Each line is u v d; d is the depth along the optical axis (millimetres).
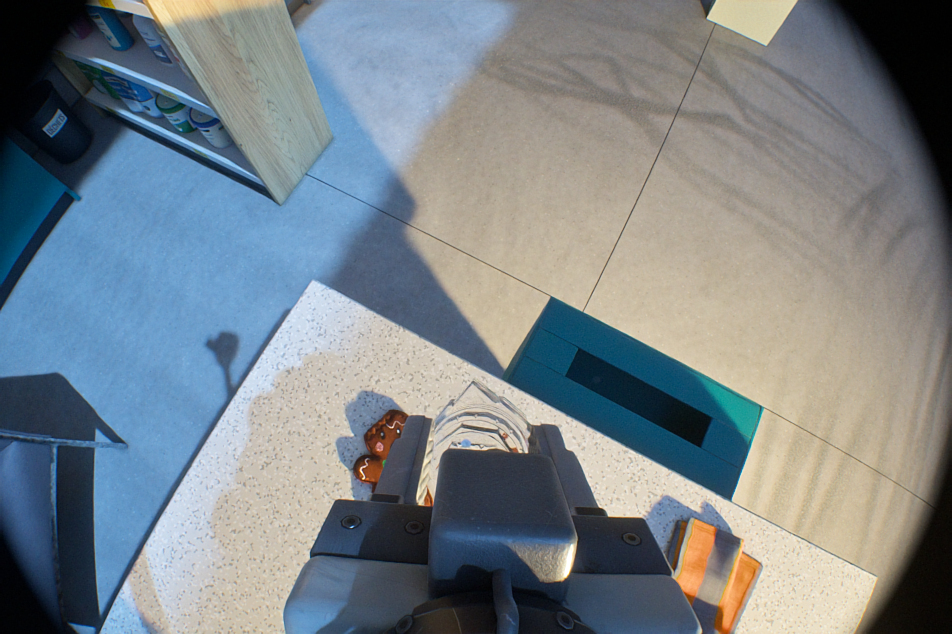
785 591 362
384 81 1635
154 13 745
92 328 1355
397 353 415
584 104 1623
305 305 426
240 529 370
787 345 1386
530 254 1451
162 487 1231
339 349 415
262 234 1453
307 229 1461
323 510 377
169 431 1275
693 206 1515
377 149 1550
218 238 1447
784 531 377
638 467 392
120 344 1343
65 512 1196
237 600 354
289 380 407
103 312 1371
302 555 366
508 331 1380
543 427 166
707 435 469
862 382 1356
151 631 343
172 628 345
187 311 1377
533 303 1406
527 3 1771
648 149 1575
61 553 1161
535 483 86
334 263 1430
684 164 1562
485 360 1354
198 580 357
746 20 1702
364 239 1455
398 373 410
